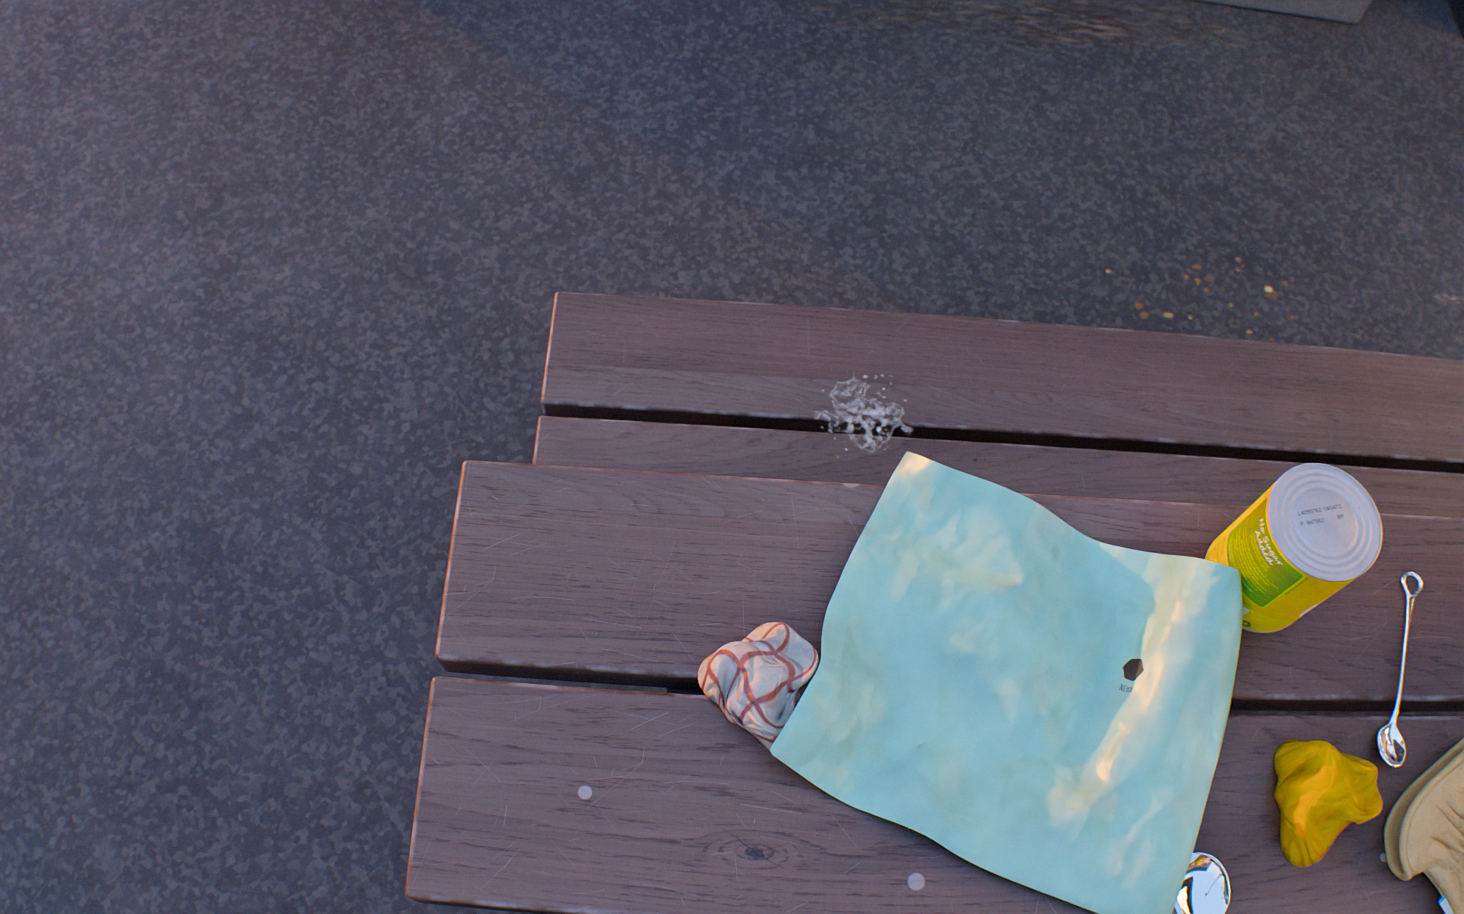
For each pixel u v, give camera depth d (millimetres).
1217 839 695
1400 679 733
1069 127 1852
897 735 716
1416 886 681
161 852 1350
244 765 1400
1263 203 1804
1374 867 686
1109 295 1718
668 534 772
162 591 1490
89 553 1508
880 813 693
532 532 770
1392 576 770
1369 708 754
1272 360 1179
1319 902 677
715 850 689
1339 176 1836
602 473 789
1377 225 1796
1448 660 745
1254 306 1719
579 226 1742
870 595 743
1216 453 1152
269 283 1691
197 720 1421
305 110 1830
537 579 757
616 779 705
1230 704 748
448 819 692
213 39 1897
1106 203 1790
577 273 1708
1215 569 711
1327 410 1156
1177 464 1125
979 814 691
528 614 747
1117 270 1737
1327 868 686
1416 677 740
